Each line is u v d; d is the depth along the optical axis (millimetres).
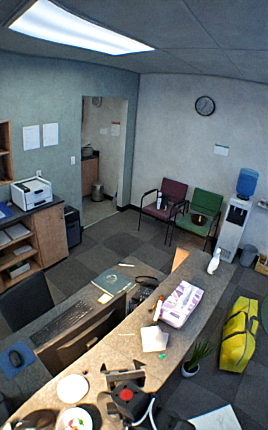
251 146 2543
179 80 2770
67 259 2797
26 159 2219
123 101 3222
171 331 864
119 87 2901
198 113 2824
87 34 1238
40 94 1998
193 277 1189
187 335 845
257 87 2150
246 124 2468
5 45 1355
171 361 727
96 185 4298
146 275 1642
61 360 758
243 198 2600
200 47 1390
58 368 761
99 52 1822
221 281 1166
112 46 1581
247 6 753
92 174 4415
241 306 1892
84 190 4395
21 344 970
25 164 2232
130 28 1145
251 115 2373
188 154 3173
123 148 3578
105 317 887
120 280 1547
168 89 2938
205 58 1696
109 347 771
